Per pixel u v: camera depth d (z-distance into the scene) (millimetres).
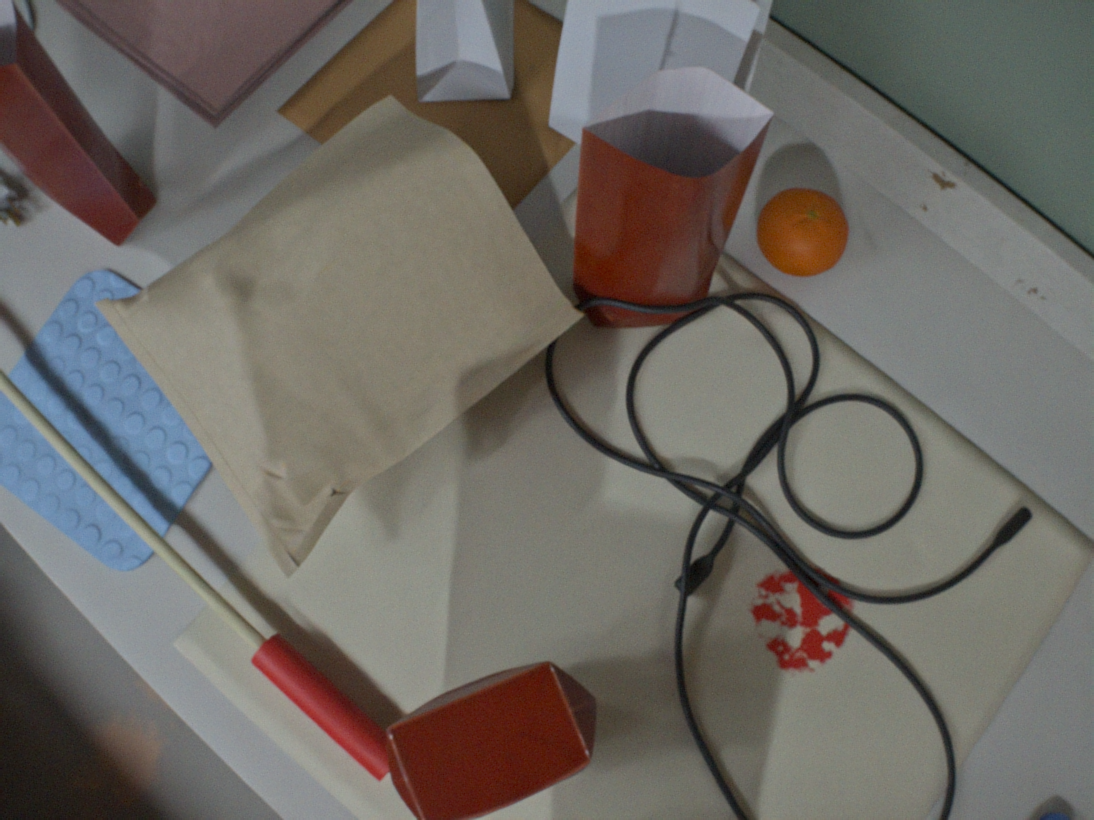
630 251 564
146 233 697
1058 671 612
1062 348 671
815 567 632
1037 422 657
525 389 663
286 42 712
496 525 640
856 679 612
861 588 628
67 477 645
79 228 699
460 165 582
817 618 623
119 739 1443
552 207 700
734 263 687
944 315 678
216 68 706
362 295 580
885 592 627
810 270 653
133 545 633
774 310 678
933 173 642
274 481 575
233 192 705
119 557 631
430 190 580
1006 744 600
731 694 611
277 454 571
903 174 667
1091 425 656
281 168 710
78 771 1429
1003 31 536
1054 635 618
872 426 656
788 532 638
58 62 741
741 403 660
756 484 646
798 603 626
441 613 625
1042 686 610
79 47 744
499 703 403
